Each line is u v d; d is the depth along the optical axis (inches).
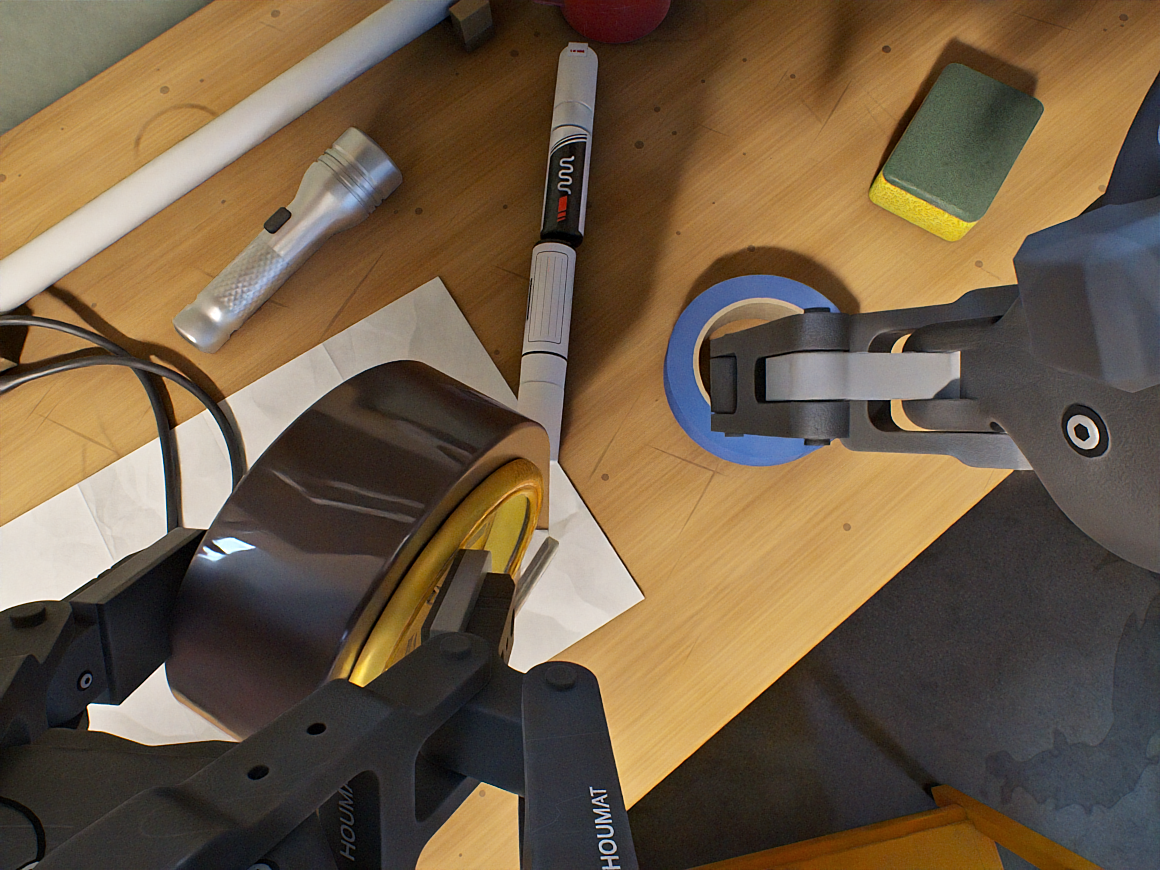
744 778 47.92
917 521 16.43
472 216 18.45
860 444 6.92
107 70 19.76
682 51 19.41
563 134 17.75
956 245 17.93
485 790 15.40
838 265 17.89
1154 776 47.33
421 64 19.53
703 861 46.87
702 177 18.53
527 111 19.11
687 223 18.25
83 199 18.87
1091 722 48.14
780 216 18.23
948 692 48.78
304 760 3.45
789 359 5.52
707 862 46.85
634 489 16.77
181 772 3.64
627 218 18.32
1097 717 48.20
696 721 15.60
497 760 4.54
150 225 18.65
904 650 49.47
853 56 19.23
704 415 16.11
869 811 47.27
